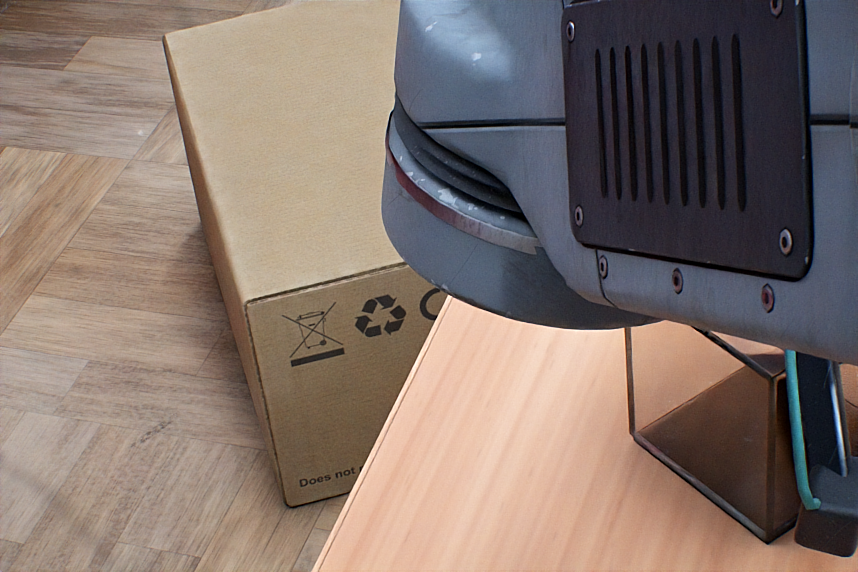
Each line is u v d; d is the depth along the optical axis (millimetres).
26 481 1885
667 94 300
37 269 2170
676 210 301
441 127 393
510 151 380
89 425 1943
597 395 739
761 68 267
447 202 400
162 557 1782
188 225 2208
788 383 509
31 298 2127
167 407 1954
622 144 321
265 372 1710
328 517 1803
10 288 2146
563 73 346
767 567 658
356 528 695
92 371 2013
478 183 396
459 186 397
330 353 1716
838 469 519
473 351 768
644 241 314
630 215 320
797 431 505
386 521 696
